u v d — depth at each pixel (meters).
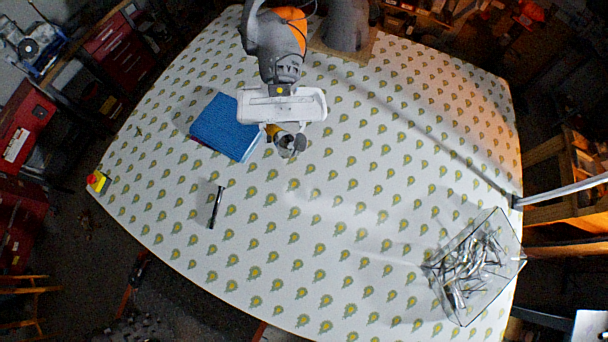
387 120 0.722
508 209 0.547
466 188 0.596
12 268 0.684
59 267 1.011
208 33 0.992
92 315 0.878
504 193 0.575
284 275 0.505
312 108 0.449
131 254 1.163
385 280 0.488
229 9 1.099
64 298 0.888
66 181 1.405
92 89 1.455
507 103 0.759
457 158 0.647
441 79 0.816
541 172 1.360
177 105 0.776
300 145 0.350
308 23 0.994
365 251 0.530
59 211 1.256
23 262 0.806
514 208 0.535
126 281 1.062
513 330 0.646
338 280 0.496
